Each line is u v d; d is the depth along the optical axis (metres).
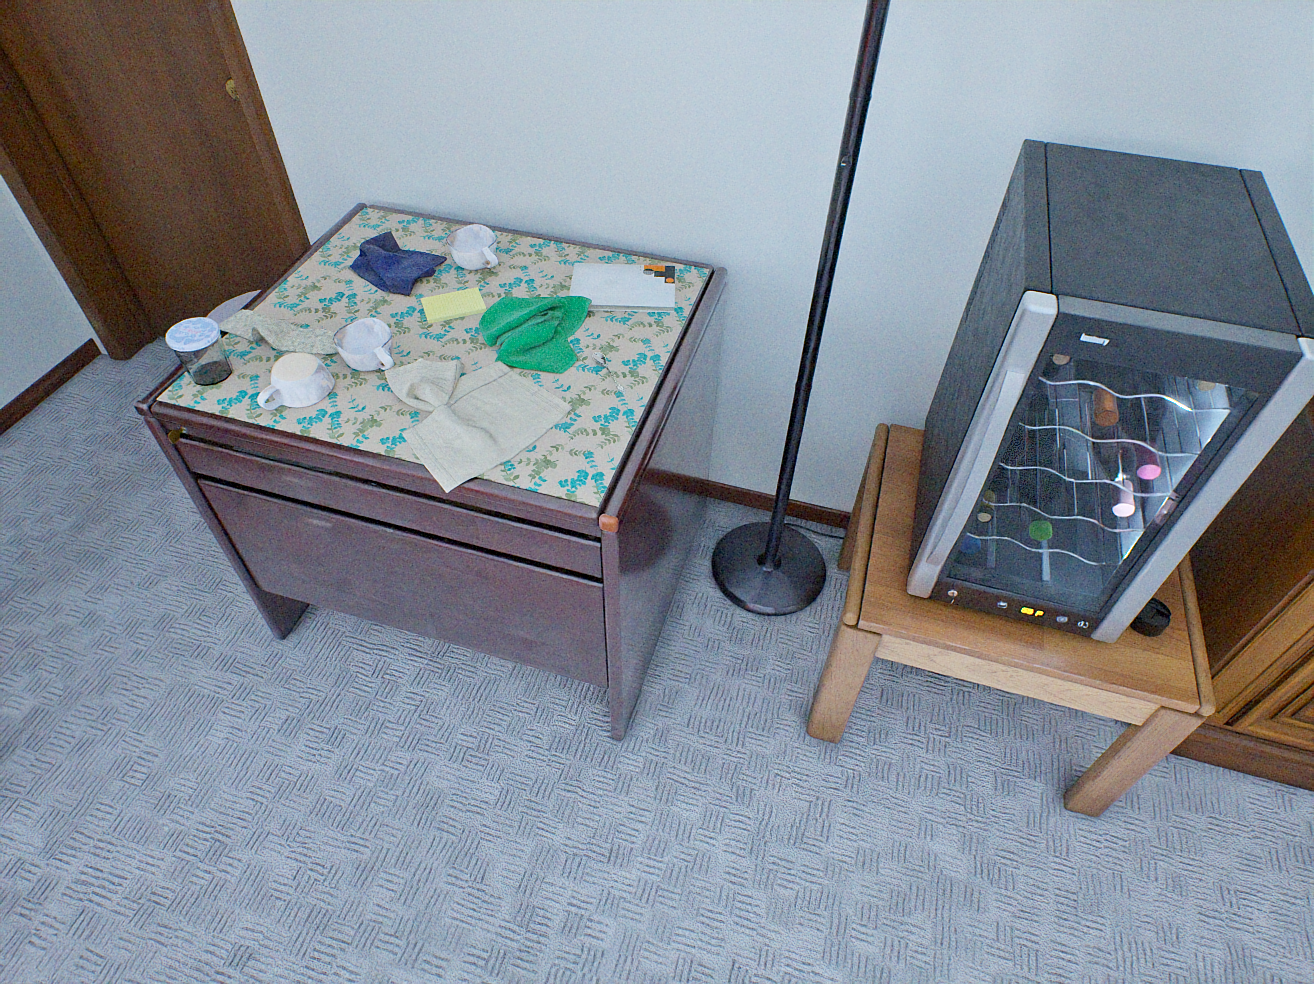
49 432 2.453
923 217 1.571
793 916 1.577
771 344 1.886
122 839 1.658
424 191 1.871
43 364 2.532
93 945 1.528
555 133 1.673
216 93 2.000
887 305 1.727
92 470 2.350
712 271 1.733
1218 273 1.085
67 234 2.385
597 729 1.832
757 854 1.654
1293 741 1.669
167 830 1.671
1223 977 1.516
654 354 1.525
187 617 2.018
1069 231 1.154
